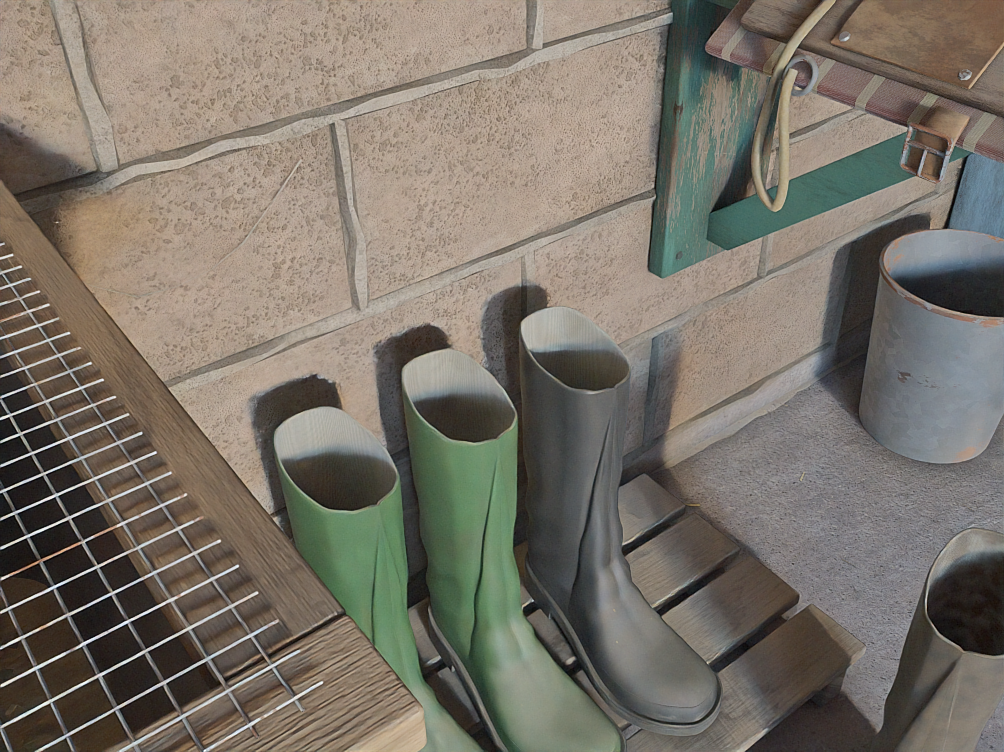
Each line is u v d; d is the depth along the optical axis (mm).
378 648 922
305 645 275
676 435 1445
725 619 1169
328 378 990
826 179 1035
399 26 847
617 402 959
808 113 1265
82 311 409
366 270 942
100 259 787
